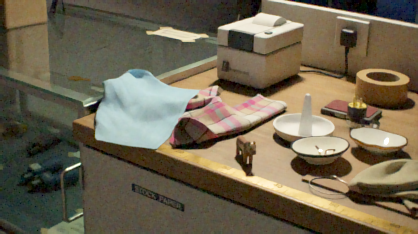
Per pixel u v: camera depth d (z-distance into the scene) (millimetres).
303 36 1656
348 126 1303
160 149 1178
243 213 1088
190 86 1501
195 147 1191
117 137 1221
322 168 1113
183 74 1553
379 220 962
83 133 1279
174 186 1169
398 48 1511
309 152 1162
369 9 6551
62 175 1393
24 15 1852
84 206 1377
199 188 1142
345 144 1141
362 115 1266
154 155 1175
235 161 1141
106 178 1277
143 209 1236
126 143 1199
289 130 1262
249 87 1506
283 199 1028
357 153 1173
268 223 1062
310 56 1660
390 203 1003
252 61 1469
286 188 1052
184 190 1156
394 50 1518
